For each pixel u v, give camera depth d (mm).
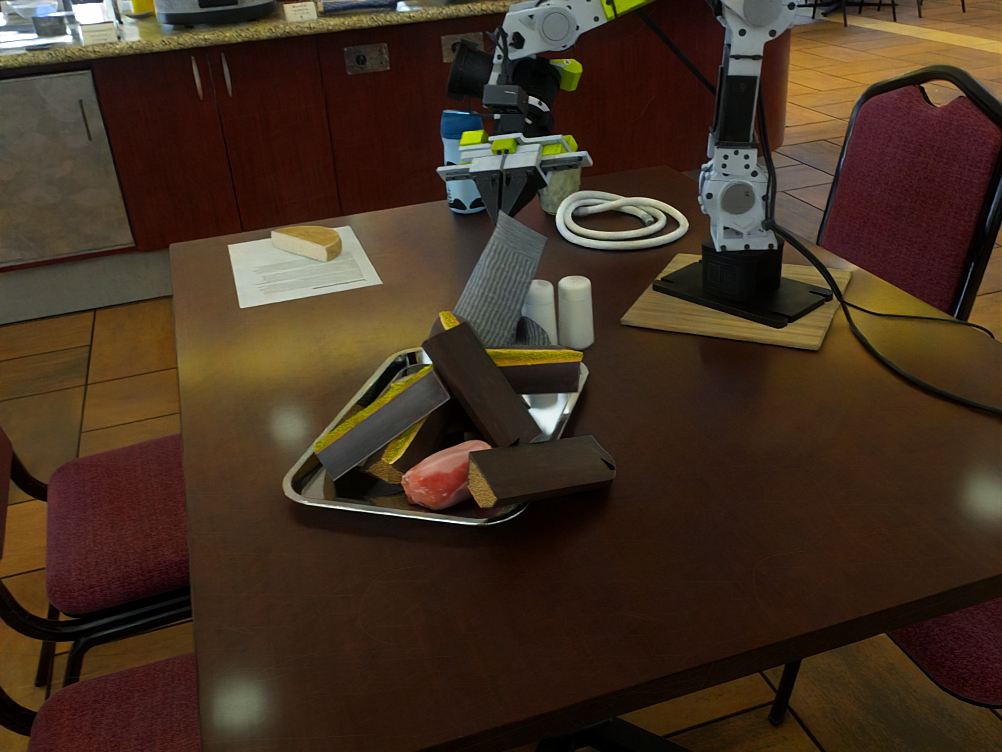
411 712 722
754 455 997
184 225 3376
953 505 901
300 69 3281
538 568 860
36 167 3176
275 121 3326
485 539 902
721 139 1208
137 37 3005
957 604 813
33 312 3407
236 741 709
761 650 760
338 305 1416
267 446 1076
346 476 1010
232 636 808
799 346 1198
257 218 3444
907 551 848
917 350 1176
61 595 1351
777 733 1621
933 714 1635
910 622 803
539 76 1207
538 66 1201
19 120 3104
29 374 3031
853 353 1180
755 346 1213
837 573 828
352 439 990
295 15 3084
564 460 934
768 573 834
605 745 1567
